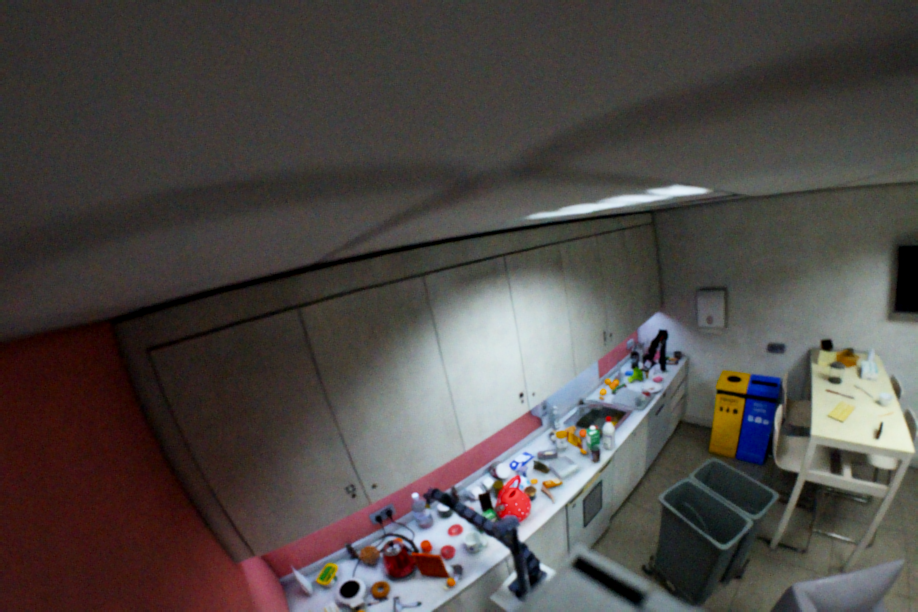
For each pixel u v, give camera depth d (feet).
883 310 4.326
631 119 0.532
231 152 0.310
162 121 0.194
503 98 0.356
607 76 0.312
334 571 4.243
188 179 0.331
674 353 9.731
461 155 0.588
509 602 3.917
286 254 1.623
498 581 4.470
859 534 3.215
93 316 1.478
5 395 0.740
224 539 2.835
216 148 0.286
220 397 2.956
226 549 2.830
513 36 0.224
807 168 1.238
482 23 0.201
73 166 0.175
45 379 1.116
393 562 4.176
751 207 6.884
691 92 0.355
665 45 0.236
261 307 3.269
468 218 2.015
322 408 3.679
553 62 0.276
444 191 0.932
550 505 5.356
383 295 4.149
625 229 8.192
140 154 0.223
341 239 1.608
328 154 0.423
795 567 3.584
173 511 2.164
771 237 6.627
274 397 3.331
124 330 2.343
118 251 0.483
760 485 3.970
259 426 3.211
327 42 0.186
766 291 7.079
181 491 2.538
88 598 0.691
